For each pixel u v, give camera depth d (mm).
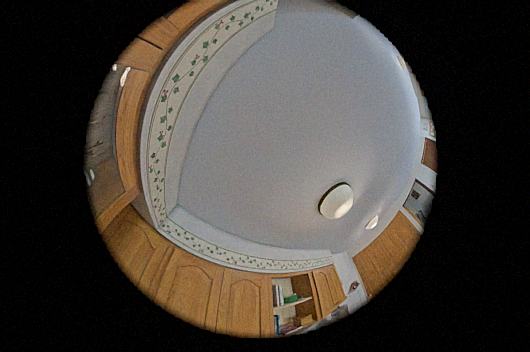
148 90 97
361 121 401
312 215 642
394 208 828
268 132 442
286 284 568
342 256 1288
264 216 624
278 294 348
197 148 461
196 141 448
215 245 531
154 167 240
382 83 238
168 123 227
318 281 451
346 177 534
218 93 373
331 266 683
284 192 554
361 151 470
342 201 467
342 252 1446
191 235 482
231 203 582
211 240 549
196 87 246
